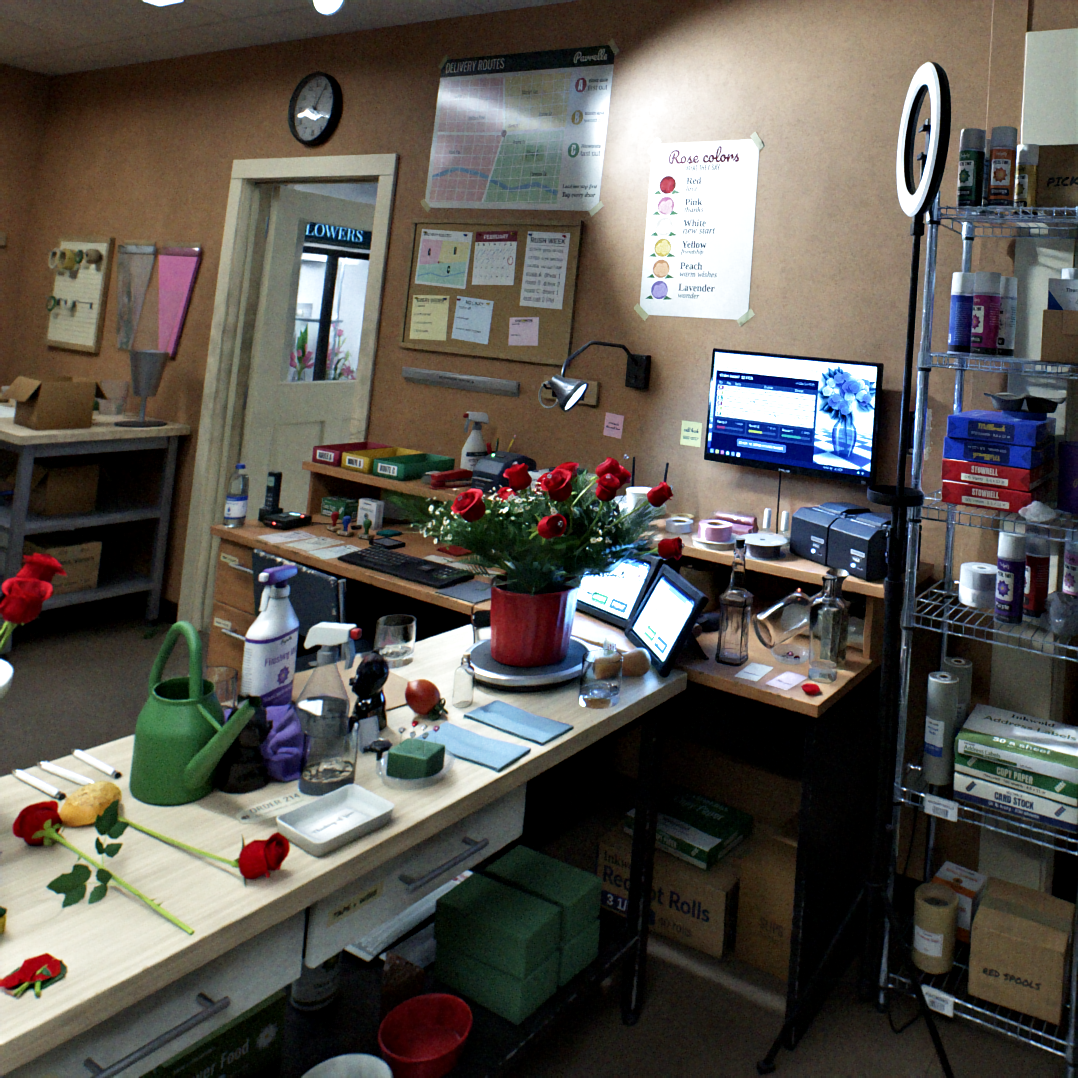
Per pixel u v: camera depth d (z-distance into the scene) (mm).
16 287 4863
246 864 1127
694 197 2888
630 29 3089
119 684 3254
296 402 4230
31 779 1297
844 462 2491
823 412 2536
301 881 1149
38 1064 899
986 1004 1886
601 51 3135
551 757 1580
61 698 3094
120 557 4132
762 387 2632
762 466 2603
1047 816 1878
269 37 3944
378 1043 1535
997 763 1938
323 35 3860
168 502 3895
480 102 3376
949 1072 1752
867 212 2612
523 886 1784
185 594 3845
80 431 3570
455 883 1986
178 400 4050
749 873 2121
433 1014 1589
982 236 2409
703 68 2932
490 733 1615
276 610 1612
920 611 2409
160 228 4279
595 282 3030
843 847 2056
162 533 3873
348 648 1467
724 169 2849
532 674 1806
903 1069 1811
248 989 1114
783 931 2062
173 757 1290
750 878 2118
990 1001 1894
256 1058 1444
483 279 3247
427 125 3495
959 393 2367
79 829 1205
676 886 2170
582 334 3030
